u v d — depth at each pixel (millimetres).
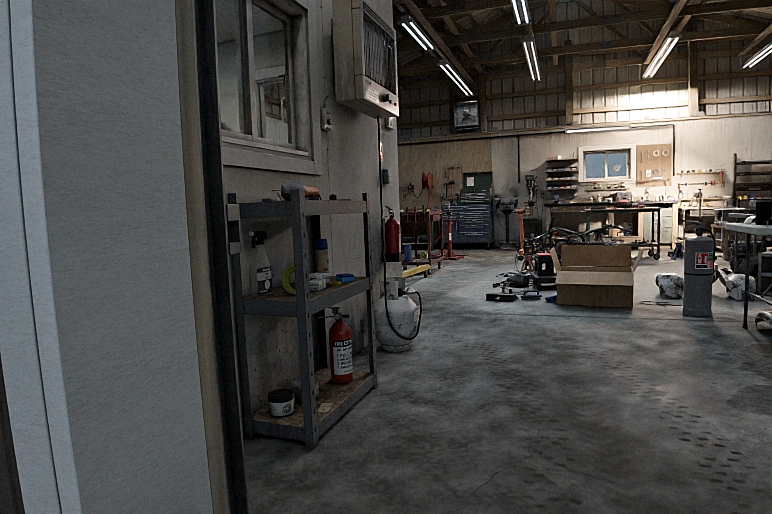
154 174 642
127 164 600
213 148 846
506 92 10217
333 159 2757
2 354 548
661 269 6256
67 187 523
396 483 1597
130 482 598
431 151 10709
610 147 9456
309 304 1833
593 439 1833
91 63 548
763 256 4326
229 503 855
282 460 1772
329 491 1562
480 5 6479
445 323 3810
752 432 1799
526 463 1686
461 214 10125
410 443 1874
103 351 566
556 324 3634
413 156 10860
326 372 2508
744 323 3268
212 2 818
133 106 607
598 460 1678
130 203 605
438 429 1985
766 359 2610
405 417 2113
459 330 3577
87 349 546
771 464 1566
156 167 645
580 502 1442
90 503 543
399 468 1692
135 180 612
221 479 766
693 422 1920
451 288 5432
